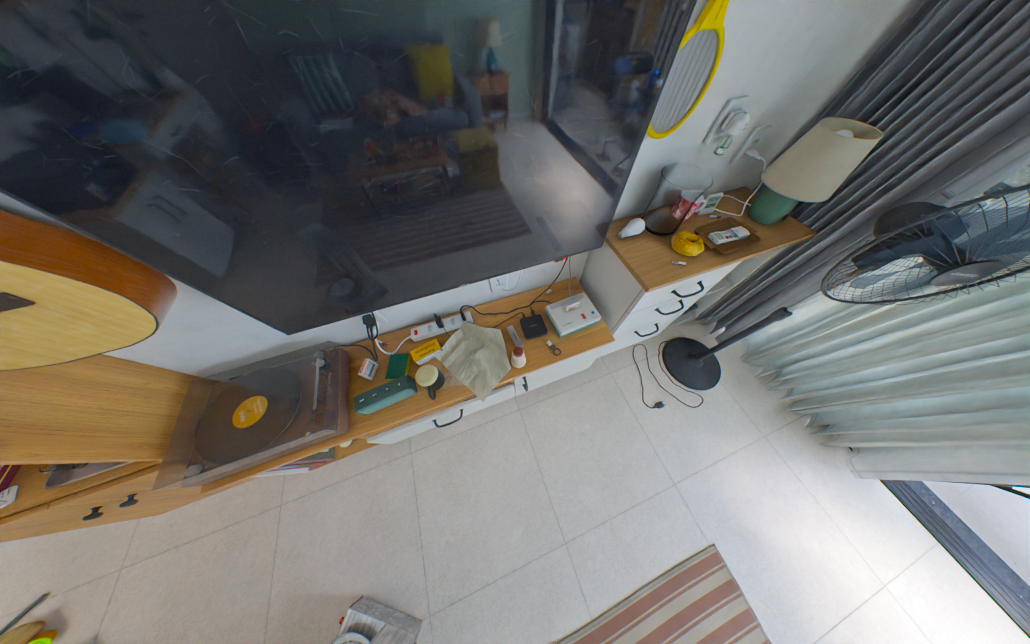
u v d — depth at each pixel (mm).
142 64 243
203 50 249
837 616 953
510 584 992
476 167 443
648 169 819
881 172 798
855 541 1071
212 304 656
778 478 1191
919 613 959
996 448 854
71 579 990
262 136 314
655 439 1278
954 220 578
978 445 891
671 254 866
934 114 687
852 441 1138
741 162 936
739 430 1304
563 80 382
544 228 630
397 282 601
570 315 1016
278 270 467
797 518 1111
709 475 1196
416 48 300
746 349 1512
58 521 749
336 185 387
